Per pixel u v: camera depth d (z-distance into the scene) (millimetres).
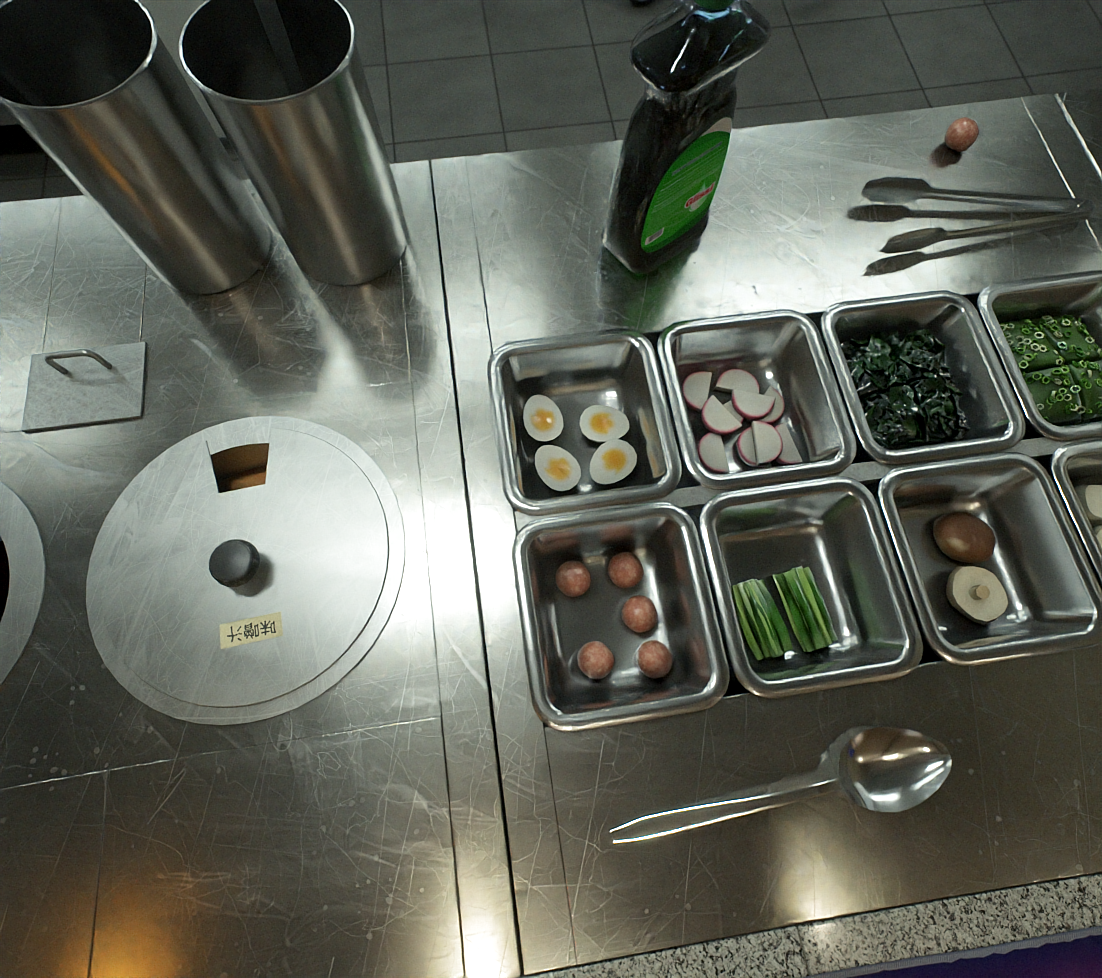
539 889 463
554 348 612
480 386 600
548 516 559
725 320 625
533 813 480
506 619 528
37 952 447
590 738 498
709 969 449
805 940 456
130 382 591
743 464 643
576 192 680
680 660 572
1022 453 587
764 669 567
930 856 475
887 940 457
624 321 627
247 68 521
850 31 1886
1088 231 674
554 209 672
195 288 618
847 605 591
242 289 632
